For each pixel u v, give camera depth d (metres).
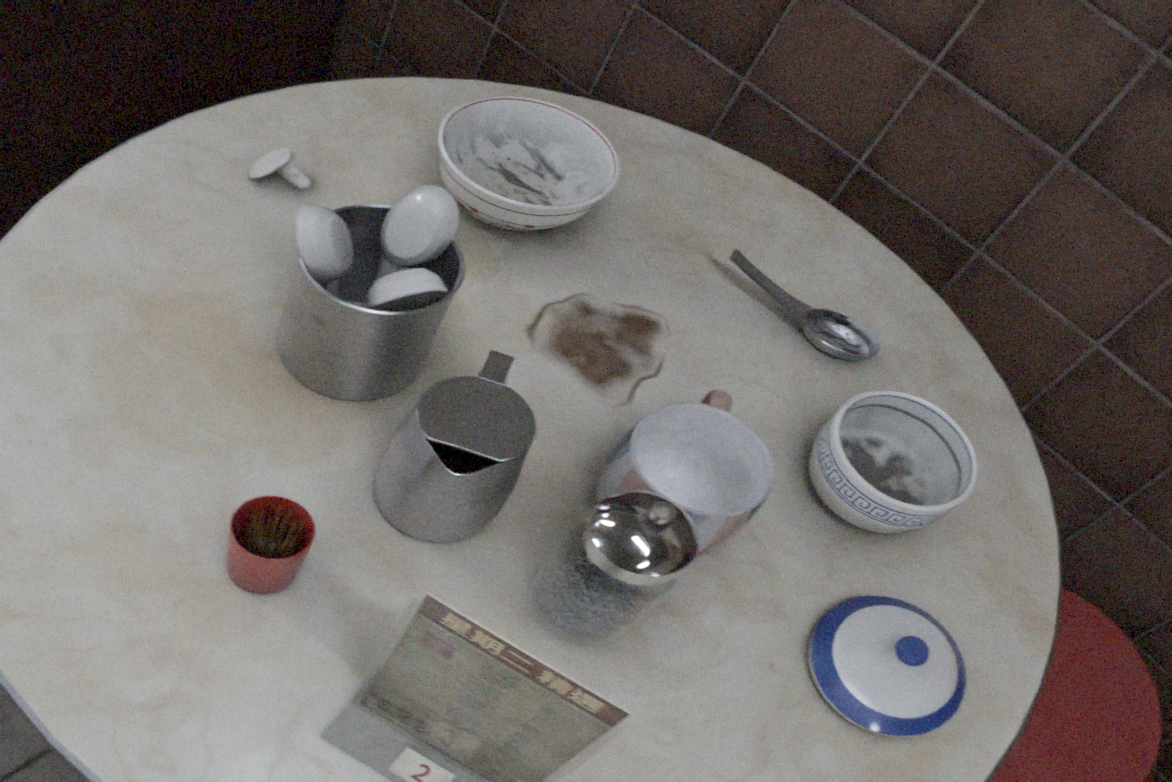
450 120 0.887
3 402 0.719
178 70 1.511
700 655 0.748
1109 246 1.135
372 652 0.691
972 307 1.280
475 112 0.911
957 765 0.746
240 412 0.763
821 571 0.811
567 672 0.717
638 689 0.722
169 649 0.657
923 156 1.217
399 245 0.748
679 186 1.007
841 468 0.796
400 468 0.703
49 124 1.413
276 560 0.647
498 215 0.869
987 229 1.216
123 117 1.508
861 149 1.260
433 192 0.738
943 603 0.822
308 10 1.600
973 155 1.179
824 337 0.945
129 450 0.725
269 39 1.594
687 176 1.018
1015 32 1.075
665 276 0.938
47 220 0.811
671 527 0.657
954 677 0.768
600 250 0.936
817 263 0.996
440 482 0.681
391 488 0.720
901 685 0.748
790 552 0.814
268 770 0.631
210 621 0.674
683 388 0.875
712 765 0.704
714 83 1.333
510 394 0.706
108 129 1.506
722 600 0.777
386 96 0.979
